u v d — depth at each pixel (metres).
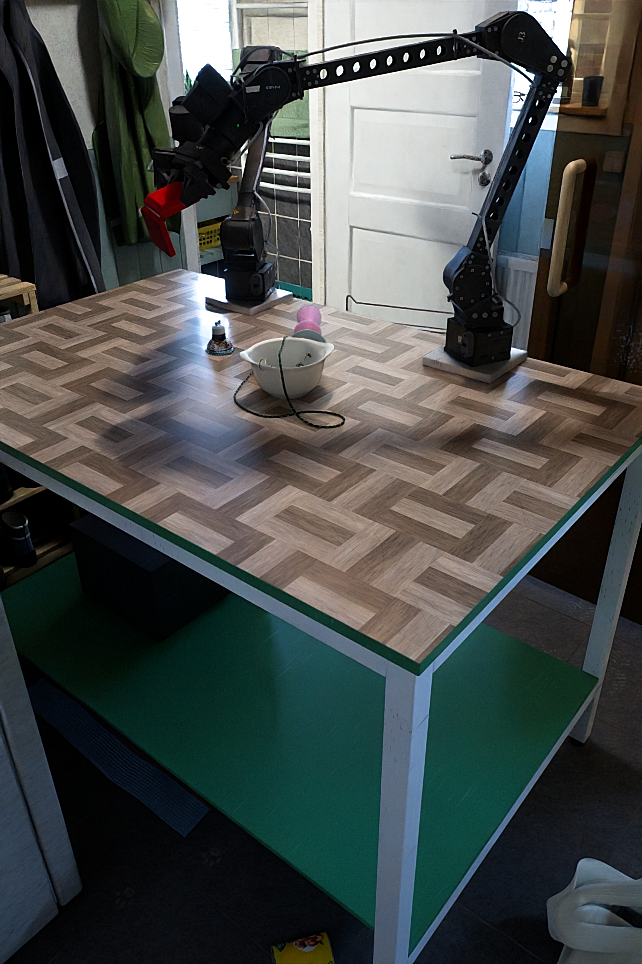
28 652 1.799
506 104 2.717
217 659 1.772
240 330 1.707
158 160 1.357
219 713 1.636
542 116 1.307
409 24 2.812
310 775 1.502
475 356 1.463
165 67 2.522
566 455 1.219
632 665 2.060
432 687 1.691
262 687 1.697
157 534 1.082
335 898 1.296
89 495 1.163
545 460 1.206
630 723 1.894
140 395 1.427
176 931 1.481
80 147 2.194
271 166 3.873
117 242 2.586
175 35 2.498
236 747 1.561
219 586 1.926
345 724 1.607
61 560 2.098
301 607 0.935
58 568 2.068
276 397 1.411
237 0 3.514
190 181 1.209
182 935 1.474
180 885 1.559
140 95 2.377
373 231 3.275
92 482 1.167
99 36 2.242
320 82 1.233
